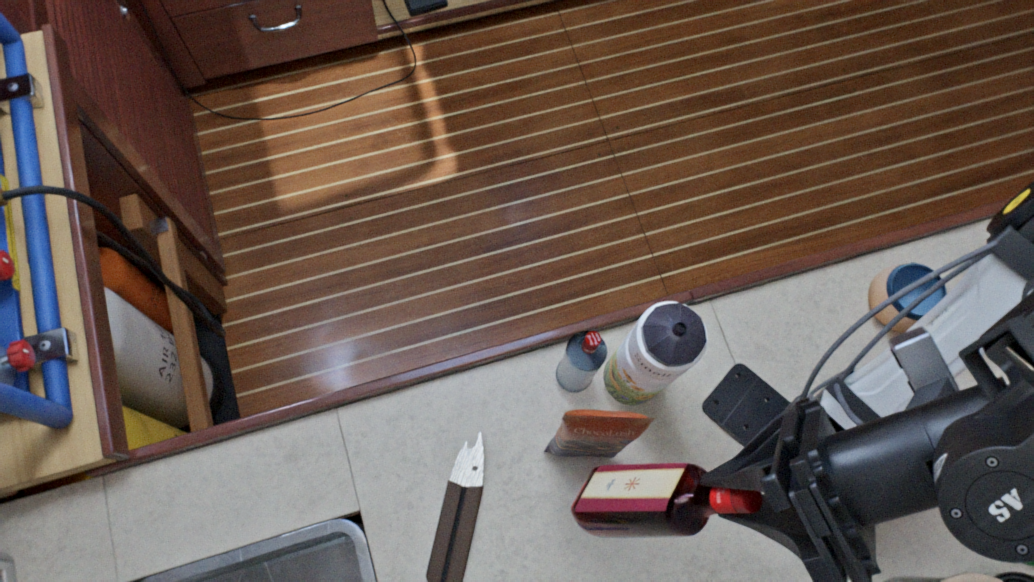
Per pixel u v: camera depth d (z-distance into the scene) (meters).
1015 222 0.621
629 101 2.035
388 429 0.843
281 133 1.954
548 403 0.861
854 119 2.052
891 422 0.466
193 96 1.976
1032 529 0.369
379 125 1.976
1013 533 0.372
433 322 1.815
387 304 1.824
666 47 2.095
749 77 2.078
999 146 2.047
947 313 0.658
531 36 2.085
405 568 0.799
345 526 0.807
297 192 1.905
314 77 2.011
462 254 1.874
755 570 0.815
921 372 0.530
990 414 0.408
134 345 1.280
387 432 0.842
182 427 1.628
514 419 0.854
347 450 0.834
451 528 0.801
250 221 1.874
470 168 1.949
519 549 0.810
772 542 0.825
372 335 1.798
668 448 0.852
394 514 0.815
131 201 1.341
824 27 2.143
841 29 2.143
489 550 0.808
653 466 0.620
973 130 2.059
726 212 1.945
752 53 2.103
